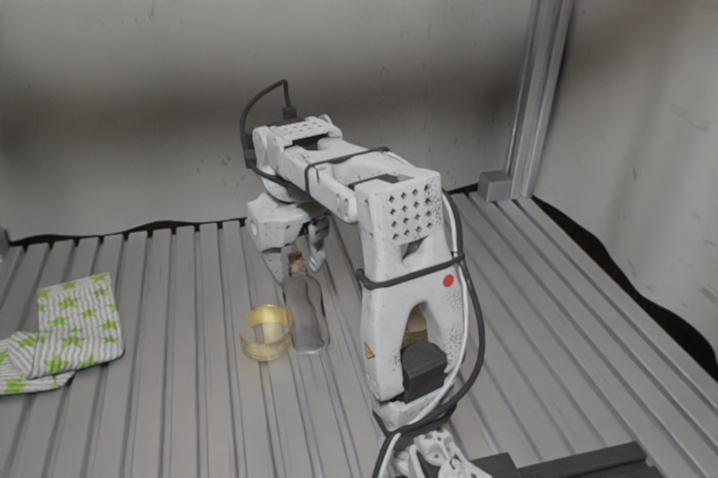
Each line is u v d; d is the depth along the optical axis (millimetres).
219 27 707
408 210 331
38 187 765
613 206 768
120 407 555
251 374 592
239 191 828
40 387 564
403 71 793
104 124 737
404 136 847
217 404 559
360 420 545
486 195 889
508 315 690
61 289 698
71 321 650
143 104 742
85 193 770
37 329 646
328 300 692
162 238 802
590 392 576
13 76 678
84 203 778
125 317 663
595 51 752
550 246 794
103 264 749
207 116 756
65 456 510
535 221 854
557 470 457
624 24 700
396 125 838
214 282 719
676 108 623
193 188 806
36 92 689
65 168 746
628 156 725
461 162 909
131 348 622
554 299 707
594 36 748
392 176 364
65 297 686
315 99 803
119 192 789
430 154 869
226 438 526
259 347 596
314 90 796
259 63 749
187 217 834
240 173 814
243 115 495
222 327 651
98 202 782
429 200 338
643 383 587
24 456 509
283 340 606
